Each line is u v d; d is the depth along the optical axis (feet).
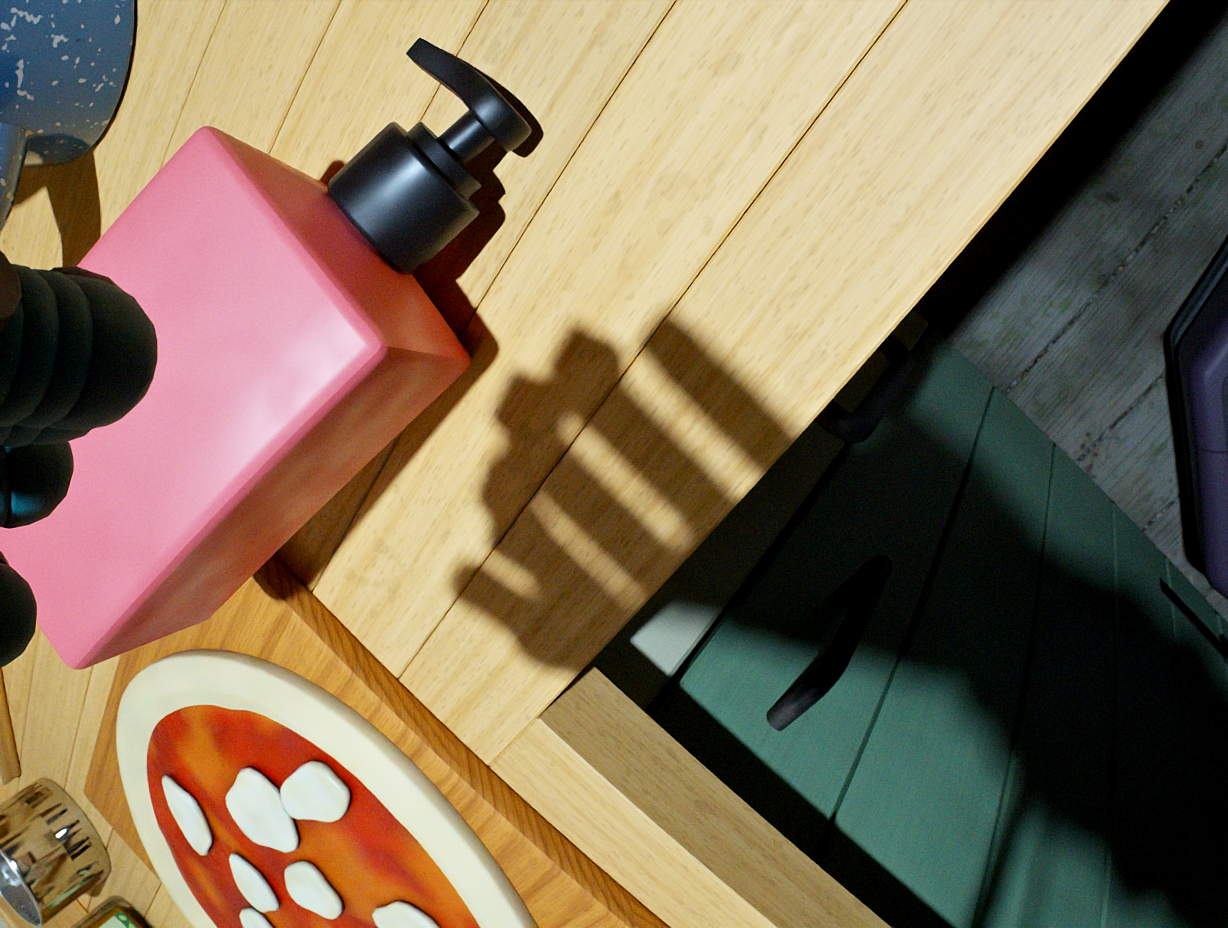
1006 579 2.173
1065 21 0.611
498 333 0.916
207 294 0.704
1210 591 3.398
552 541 0.969
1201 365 2.462
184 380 0.710
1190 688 2.420
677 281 0.819
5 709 1.787
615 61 0.775
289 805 1.213
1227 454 2.484
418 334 0.790
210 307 0.705
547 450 0.935
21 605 0.335
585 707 1.113
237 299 0.701
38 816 1.717
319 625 1.127
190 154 0.702
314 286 0.693
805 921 1.048
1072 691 1.977
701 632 1.435
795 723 1.401
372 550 1.088
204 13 0.948
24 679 1.700
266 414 0.702
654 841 1.050
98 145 1.091
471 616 1.053
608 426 0.896
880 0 0.666
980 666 1.822
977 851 1.412
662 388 0.859
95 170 1.108
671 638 1.387
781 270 0.776
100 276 0.237
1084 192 3.170
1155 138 2.983
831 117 0.715
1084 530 2.753
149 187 0.709
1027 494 2.660
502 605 1.027
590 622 0.982
